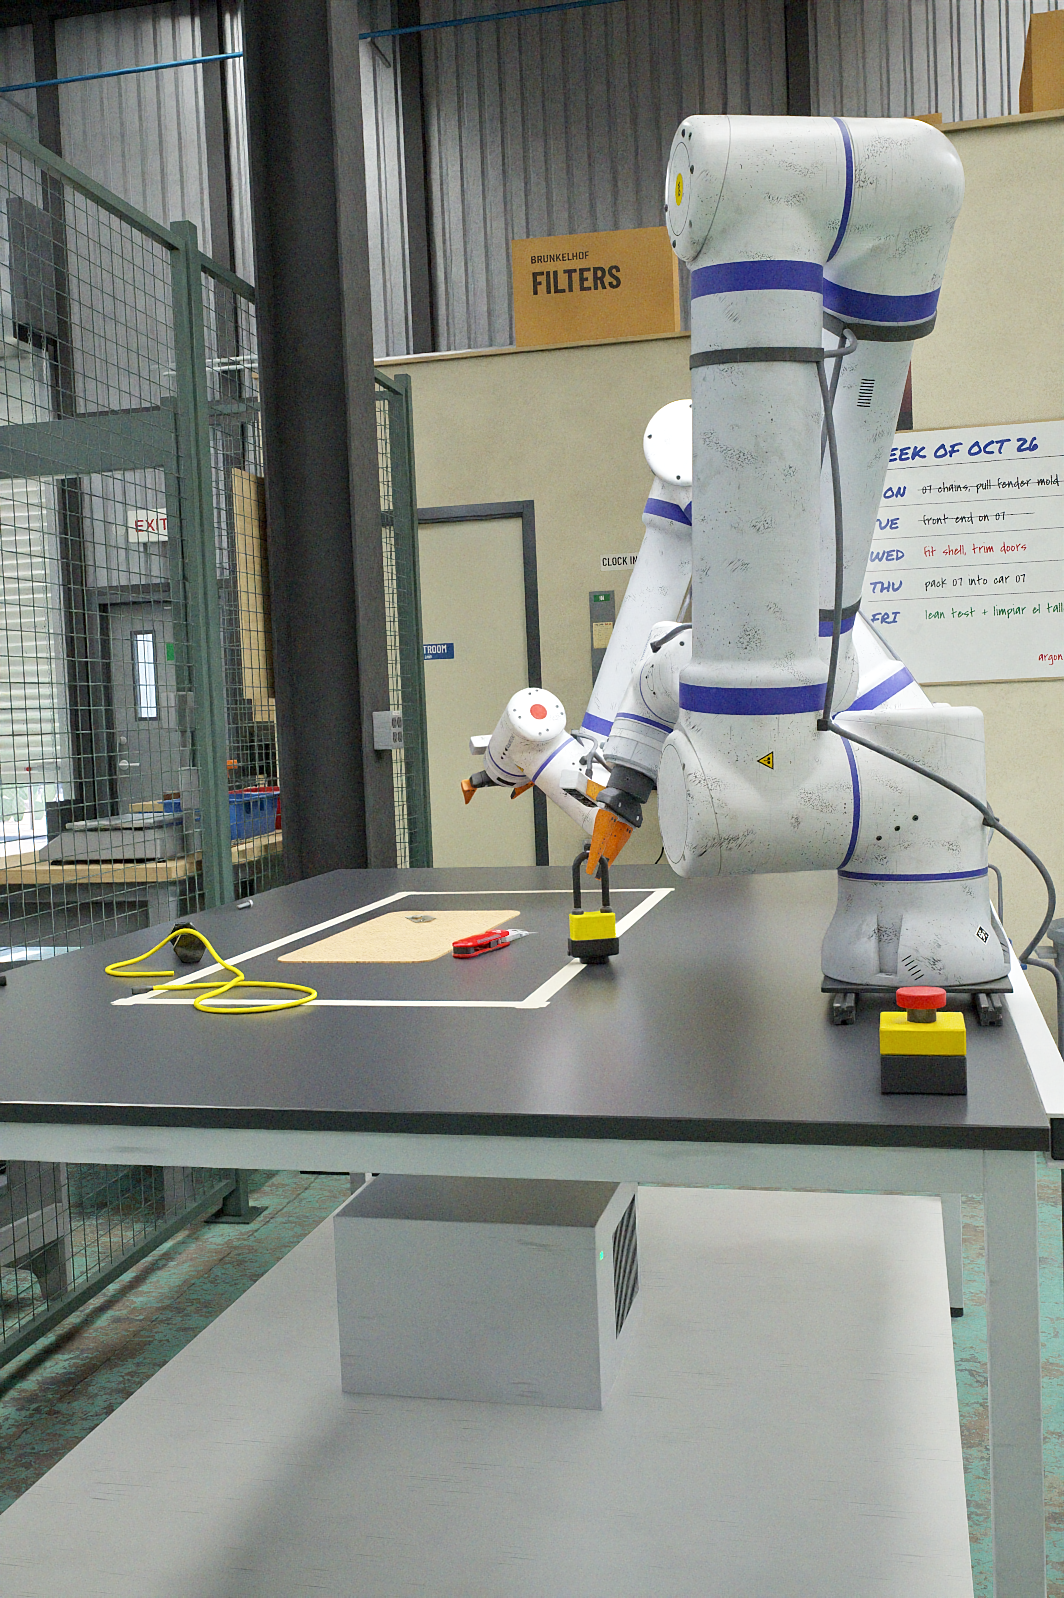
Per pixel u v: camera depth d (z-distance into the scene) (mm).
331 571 4069
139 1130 1305
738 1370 2251
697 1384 2211
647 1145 1198
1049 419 4111
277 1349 2396
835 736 1547
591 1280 2130
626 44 8788
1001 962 1557
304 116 4005
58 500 9635
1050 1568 2104
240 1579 1756
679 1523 1837
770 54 8626
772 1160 1174
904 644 4232
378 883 2948
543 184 8947
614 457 6386
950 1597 1663
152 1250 3296
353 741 4085
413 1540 1823
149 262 9547
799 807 1514
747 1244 2774
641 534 6381
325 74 3985
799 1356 2291
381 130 9166
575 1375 2145
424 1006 1676
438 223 9101
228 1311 2560
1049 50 4236
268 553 3994
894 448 4205
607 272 6497
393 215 9160
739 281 1434
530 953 2014
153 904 3629
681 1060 1370
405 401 5311
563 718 2445
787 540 1478
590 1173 1210
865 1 8482
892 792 1529
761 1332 2384
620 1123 1191
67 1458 2066
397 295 9186
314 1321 2502
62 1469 2035
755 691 1488
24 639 9772
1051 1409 2570
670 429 2346
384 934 2229
